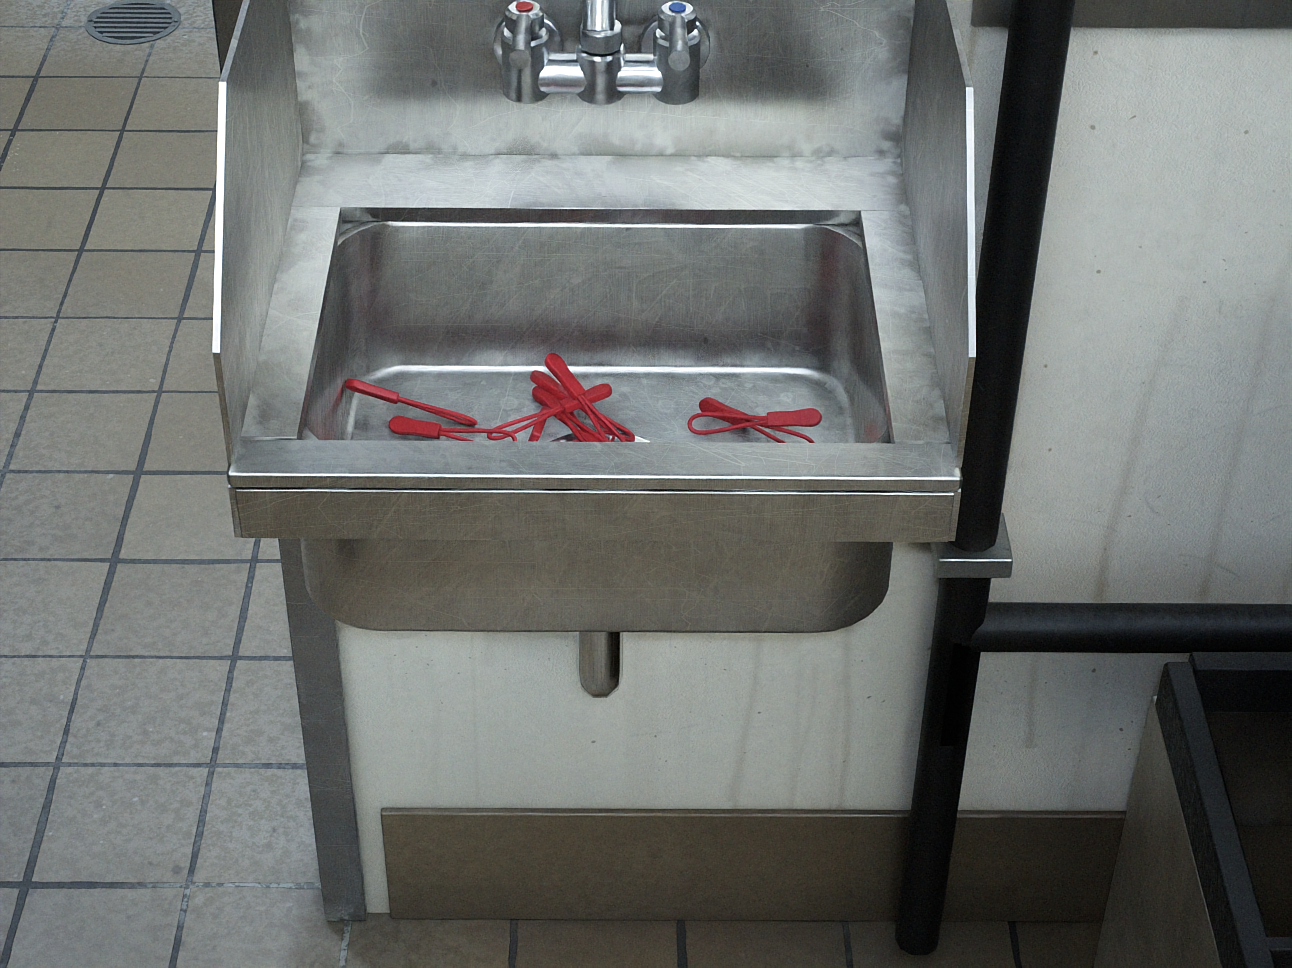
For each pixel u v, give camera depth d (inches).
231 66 50.70
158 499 103.22
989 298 63.86
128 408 108.55
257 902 84.76
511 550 53.79
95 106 131.08
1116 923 67.13
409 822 80.73
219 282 49.58
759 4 59.25
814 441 60.98
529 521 52.03
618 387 62.81
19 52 136.06
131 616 97.04
